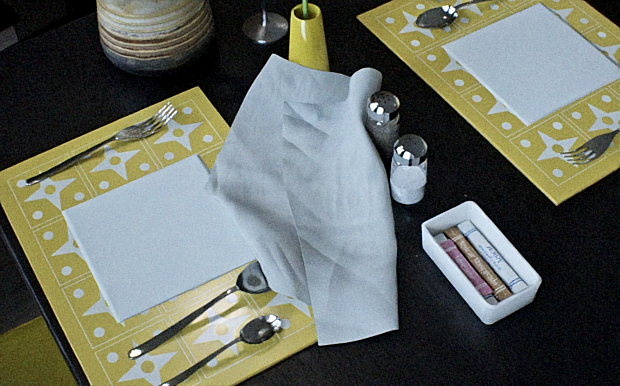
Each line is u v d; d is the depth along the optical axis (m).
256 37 1.186
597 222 0.983
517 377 0.868
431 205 1.006
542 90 1.106
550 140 1.055
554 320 0.907
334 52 1.170
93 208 1.012
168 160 1.056
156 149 1.067
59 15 1.806
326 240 0.974
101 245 0.979
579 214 0.991
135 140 1.078
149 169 1.048
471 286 0.894
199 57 1.137
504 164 1.040
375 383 0.871
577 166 1.028
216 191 1.012
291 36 1.045
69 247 0.980
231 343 0.883
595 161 1.032
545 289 0.931
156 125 1.087
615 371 0.867
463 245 0.946
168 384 0.869
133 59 1.108
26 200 1.025
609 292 0.925
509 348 0.889
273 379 0.877
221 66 1.161
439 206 1.005
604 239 0.968
